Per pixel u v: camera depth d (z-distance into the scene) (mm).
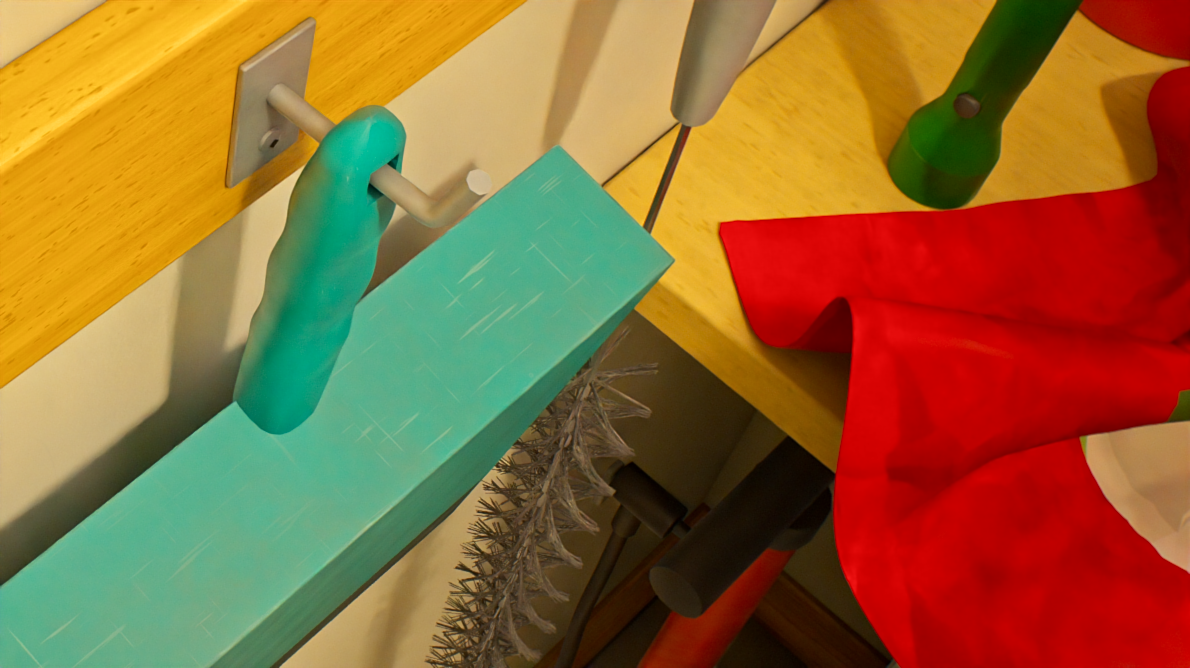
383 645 1014
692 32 527
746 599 1041
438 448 501
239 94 404
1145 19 777
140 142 389
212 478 485
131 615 464
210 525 479
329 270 422
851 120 758
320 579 502
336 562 496
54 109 364
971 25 792
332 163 394
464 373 512
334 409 500
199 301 523
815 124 755
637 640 1576
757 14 514
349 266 425
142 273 431
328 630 897
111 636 461
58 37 375
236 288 537
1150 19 776
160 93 382
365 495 490
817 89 766
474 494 935
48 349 422
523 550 781
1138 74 782
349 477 492
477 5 472
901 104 764
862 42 783
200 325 535
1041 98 771
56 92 366
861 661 1531
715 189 733
